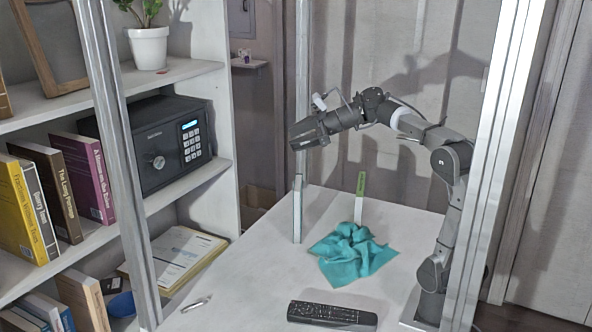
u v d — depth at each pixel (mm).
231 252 1264
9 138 1040
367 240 1240
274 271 1185
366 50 1972
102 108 774
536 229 2095
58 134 996
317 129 1003
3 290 830
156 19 1334
